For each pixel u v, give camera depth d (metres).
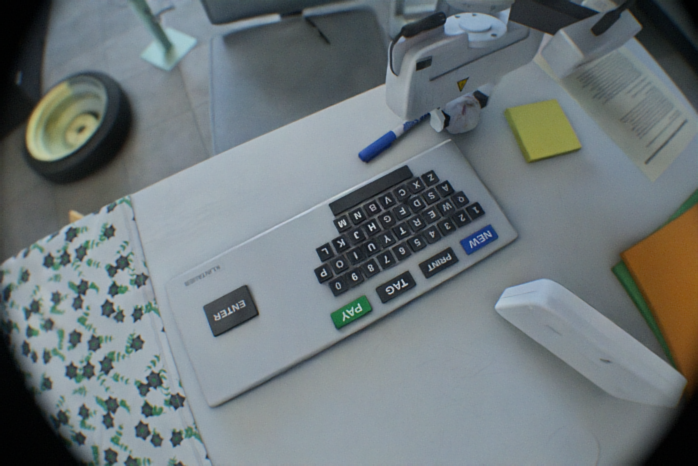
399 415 0.310
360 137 0.412
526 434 0.301
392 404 0.314
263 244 0.355
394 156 0.403
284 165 0.400
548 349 0.323
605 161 0.399
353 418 0.310
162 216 0.380
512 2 0.251
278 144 0.410
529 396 0.313
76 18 1.547
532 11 0.241
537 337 0.315
